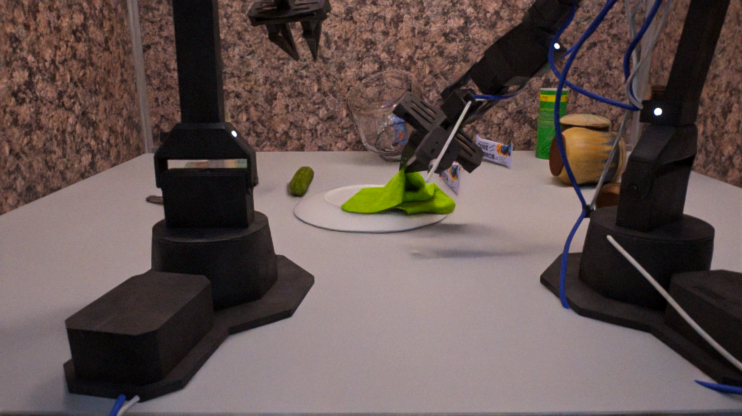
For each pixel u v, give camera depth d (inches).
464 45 55.23
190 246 20.25
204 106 20.98
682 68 19.70
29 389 16.46
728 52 42.62
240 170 21.89
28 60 37.95
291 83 56.36
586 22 54.55
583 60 55.59
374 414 15.37
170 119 57.44
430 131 27.44
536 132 57.69
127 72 53.65
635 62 20.85
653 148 20.21
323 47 55.34
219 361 18.03
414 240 29.88
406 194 33.82
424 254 27.76
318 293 23.23
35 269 25.96
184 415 15.38
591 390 16.32
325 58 55.65
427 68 55.89
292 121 57.46
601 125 44.27
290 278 23.91
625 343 18.99
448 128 28.57
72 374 16.63
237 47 55.37
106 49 49.34
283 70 55.99
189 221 21.85
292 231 31.54
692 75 19.58
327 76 56.15
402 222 31.72
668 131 20.18
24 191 37.52
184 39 20.43
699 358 17.31
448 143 26.19
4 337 19.56
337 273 25.38
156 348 16.02
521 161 52.21
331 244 29.32
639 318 20.03
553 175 42.55
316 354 18.45
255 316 20.41
